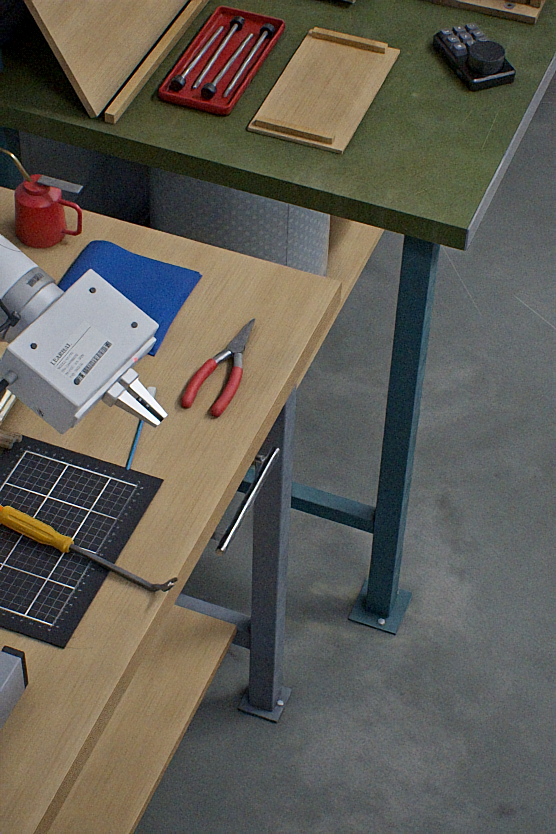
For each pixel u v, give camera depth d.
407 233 2.232
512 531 2.978
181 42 2.451
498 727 2.707
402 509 2.655
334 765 2.654
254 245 2.828
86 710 1.701
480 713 2.724
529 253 3.470
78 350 1.642
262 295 2.113
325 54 2.430
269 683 2.657
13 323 1.637
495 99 2.378
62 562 1.821
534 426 3.148
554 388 3.214
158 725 2.461
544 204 3.575
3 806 1.626
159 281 2.114
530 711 2.729
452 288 3.394
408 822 2.590
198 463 1.925
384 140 2.310
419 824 2.588
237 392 2.001
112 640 1.759
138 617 1.779
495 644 2.815
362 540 2.957
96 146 2.330
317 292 2.119
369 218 2.238
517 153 3.688
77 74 2.292
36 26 2.469
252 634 2.586
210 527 1.883
